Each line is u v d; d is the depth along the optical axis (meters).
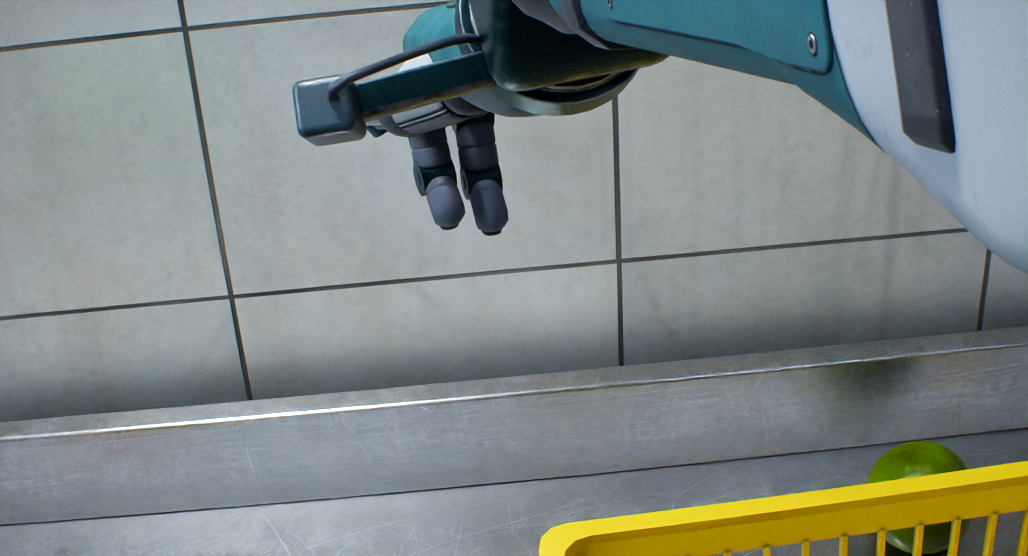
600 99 0.621
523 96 0.615
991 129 0.265
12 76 1.092
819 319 1.265
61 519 1.261
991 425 1.287
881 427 1.277
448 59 0.605
